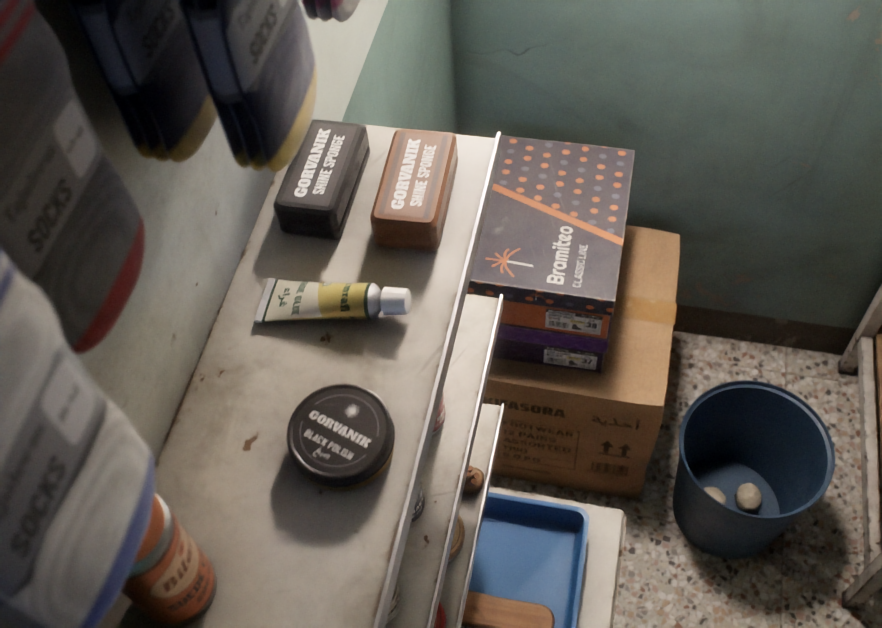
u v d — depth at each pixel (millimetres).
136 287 612
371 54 1154
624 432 1733
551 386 1672
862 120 1569
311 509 644
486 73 1687
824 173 1687
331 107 1030
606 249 1539
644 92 1636
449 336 705
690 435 1848
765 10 1443
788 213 1792
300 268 766
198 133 549
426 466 925
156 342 651
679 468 1783
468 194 795
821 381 2087
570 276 1515
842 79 1512
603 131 1735
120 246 478
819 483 1693
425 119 1511
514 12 1562
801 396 2071
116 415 386
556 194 1616
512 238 1570
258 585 616
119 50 468
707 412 1827
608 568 1375
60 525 352
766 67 1529
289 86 513
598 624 1330
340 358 712
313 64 551
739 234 1874
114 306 481
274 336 729
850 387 2072
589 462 1870
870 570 1666
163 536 527
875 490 1768
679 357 2157
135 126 520
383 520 634
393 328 724
